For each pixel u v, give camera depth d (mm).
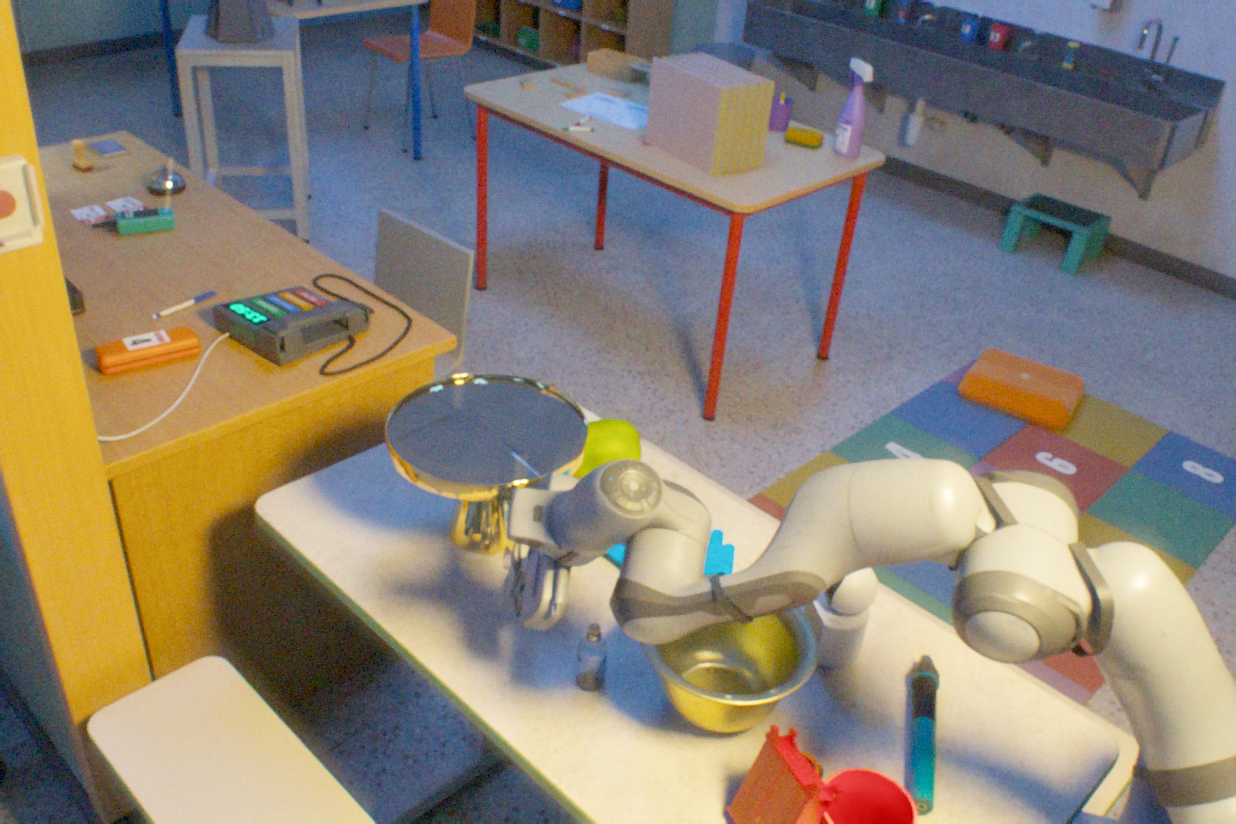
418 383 2083
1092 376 3682
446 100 5649
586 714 1420
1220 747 1059
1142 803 1207
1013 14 4562
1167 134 3882
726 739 1404
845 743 1414
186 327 1945
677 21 5835
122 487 1711
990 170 4874
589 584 1630
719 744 1396
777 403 3375
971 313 4017
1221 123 4135
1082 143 4105
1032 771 1398
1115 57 4317
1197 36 4088
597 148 3138
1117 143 4013
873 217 4745
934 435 3275
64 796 1998
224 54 3639
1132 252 4540
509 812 2055
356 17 4372
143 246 2290
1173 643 1028
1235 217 4216
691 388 3411
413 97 4742
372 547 1663
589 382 3393
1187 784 1069
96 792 1816
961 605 1035
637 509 1191
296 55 4107
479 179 3642
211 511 1858
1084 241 4312
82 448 1529
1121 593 1022
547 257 4143
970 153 4914
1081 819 1481
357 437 2029
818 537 1112
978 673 1540
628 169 3145
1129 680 1059
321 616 2168
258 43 3733
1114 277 4400
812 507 1122
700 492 1847
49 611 1601
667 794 1325
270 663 2121
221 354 1950
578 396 3318
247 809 1568
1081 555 1050
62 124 4939
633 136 3231
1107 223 4417
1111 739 1453
